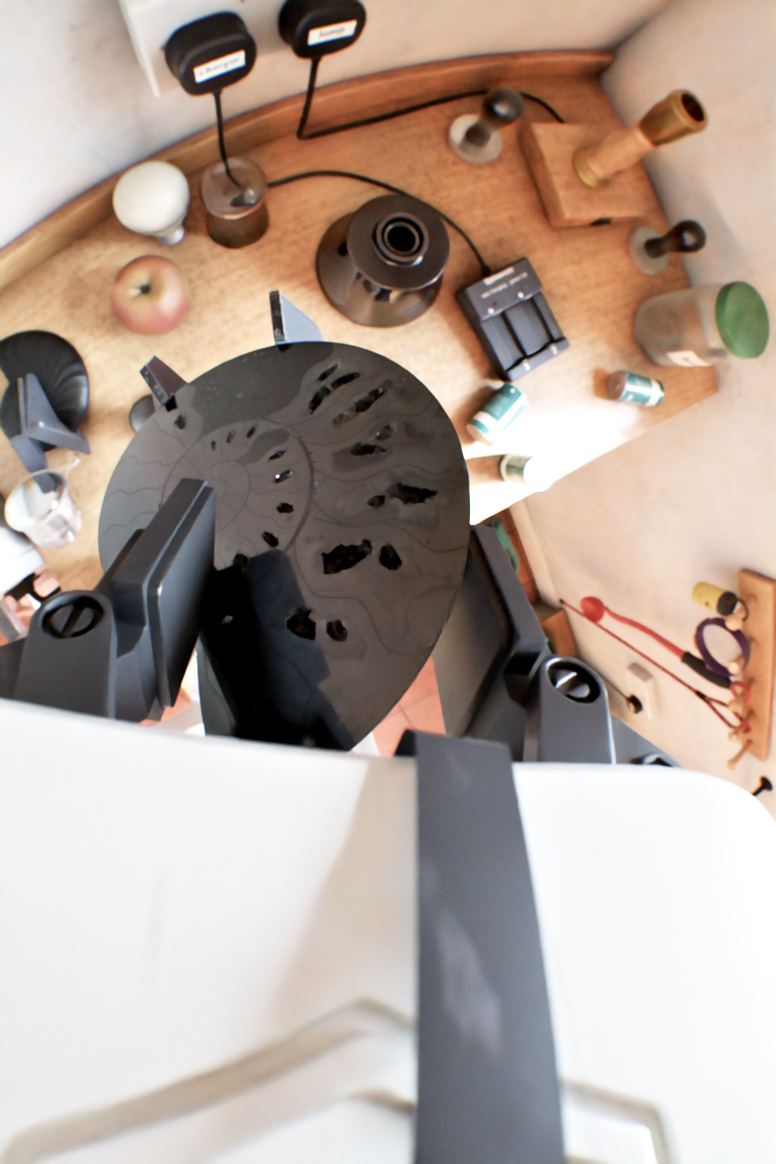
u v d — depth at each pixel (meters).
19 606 1.243
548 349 0.421
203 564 0.095
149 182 0.240
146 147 0.264
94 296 0.345
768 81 0.191
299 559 0.105
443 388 0.444
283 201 0.351
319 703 0.094
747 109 0.231
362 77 0.281
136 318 0.315
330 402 0.118
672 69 0.259
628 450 0.790
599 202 0.365
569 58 0.292
